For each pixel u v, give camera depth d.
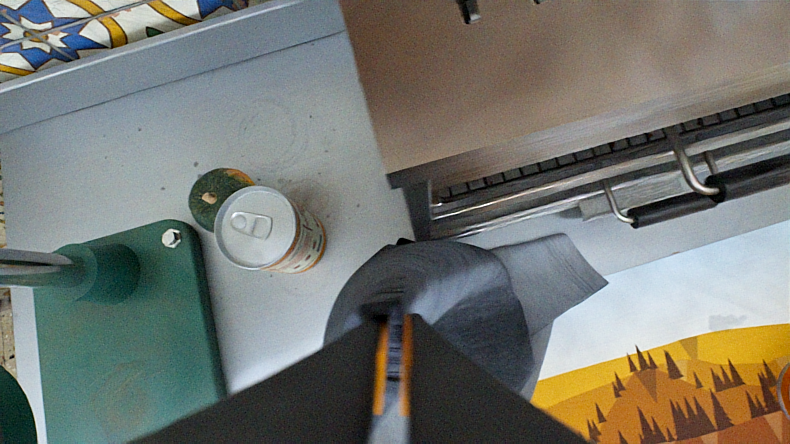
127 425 0.426
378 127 0.142
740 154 0.372
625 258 0.436
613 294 0.429
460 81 0.142
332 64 0.504
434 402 0.067
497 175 0.430
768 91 0.180
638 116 0.150
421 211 0.238
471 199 0.427
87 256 0.406
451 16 0.147
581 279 0.430
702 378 0.408
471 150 0.138
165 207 0.489
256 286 0.463
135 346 0.440
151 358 0.436
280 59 0.511
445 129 0.139
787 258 0.421
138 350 0.439
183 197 0.489
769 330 0.411
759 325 0.412
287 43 0.504
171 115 0.510
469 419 0.061
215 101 0.508
